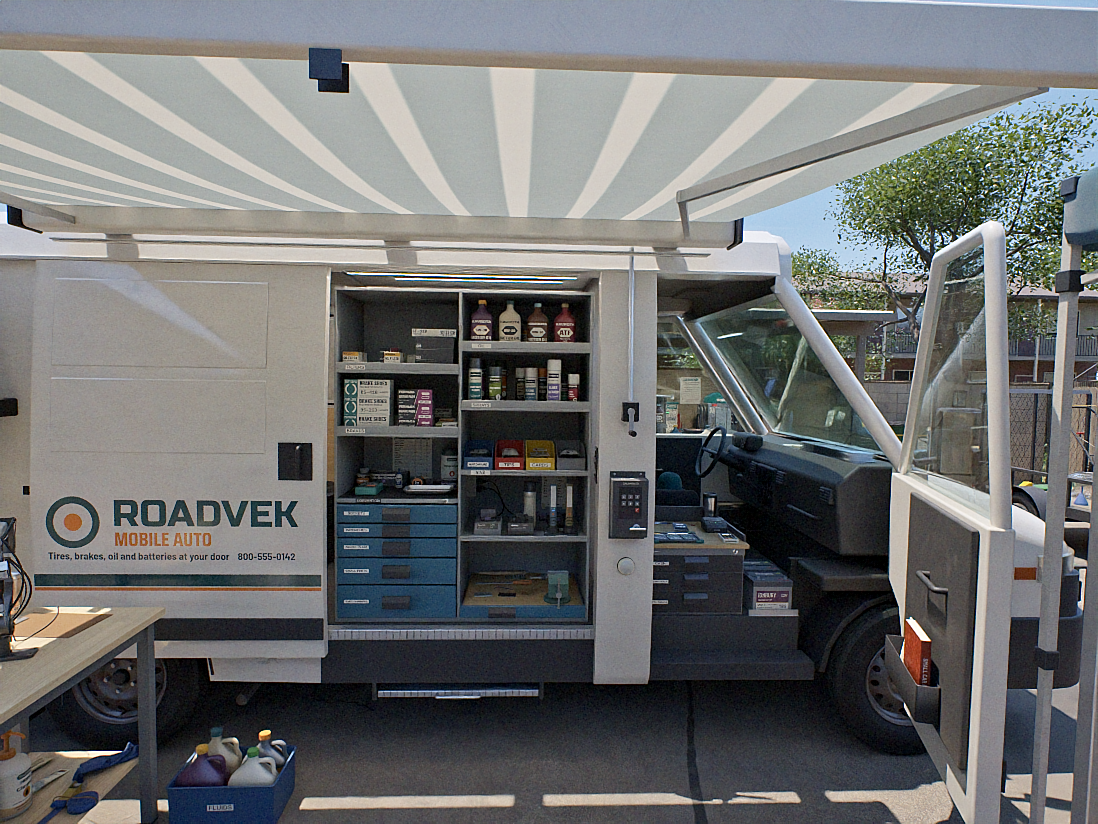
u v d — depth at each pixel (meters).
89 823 2.606
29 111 1.284
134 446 2.885
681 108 1.214
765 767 3.055
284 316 2.929
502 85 1.116
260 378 2.914
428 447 3.628
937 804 2.806
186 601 2.930
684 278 3.180
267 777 2.602
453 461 3.452
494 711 3.528
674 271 3.006
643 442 2.990
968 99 1.010
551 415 3.648
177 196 2.272
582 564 3.353
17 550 2.949
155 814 2.627
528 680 3.096
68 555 2.894
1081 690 0.933
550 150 1.493
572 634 3.092
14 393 2.931
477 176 1.765
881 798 2.841
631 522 2.902
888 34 0.839
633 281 2.948
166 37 0.801
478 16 0.815
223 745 2.733
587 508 3.151
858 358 8.943
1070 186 1.812
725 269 3.033
